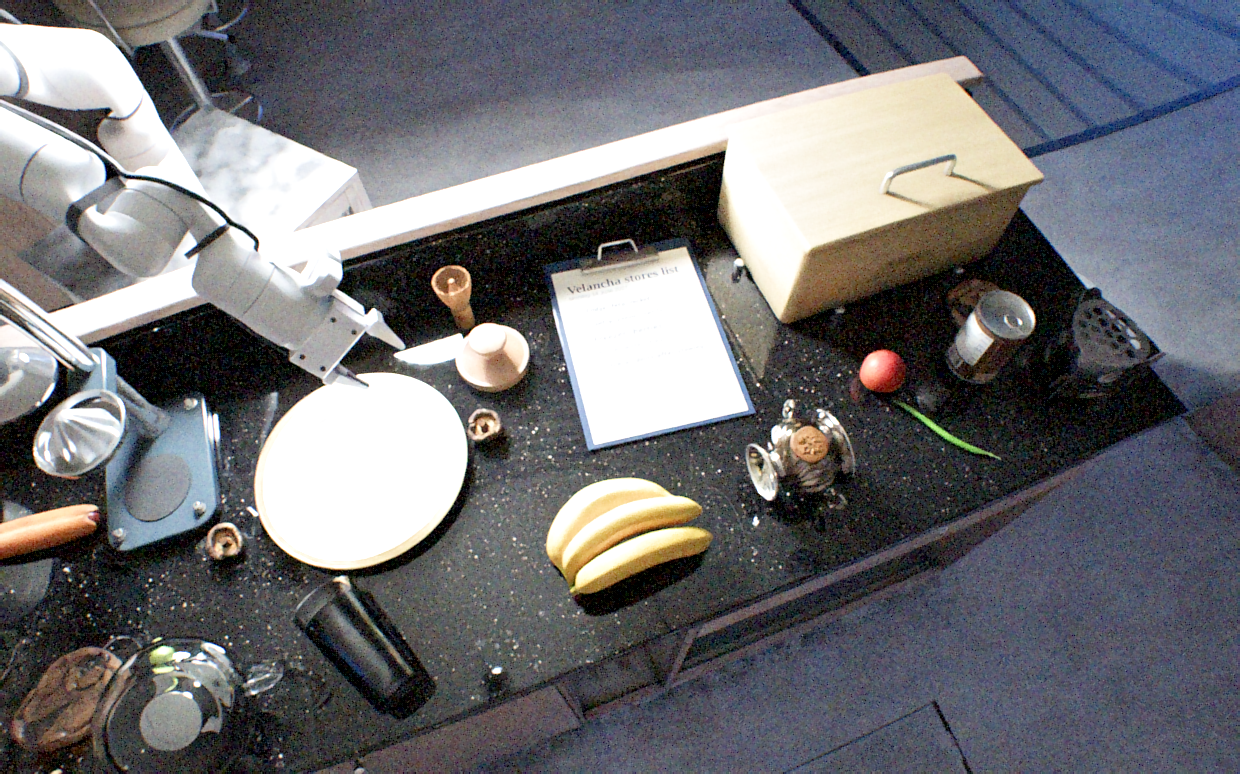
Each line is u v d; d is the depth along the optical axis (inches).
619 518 29.88
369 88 104.33
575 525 30.87
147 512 33.45
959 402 36.32
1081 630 63.86
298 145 49.38
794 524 33.32
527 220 39.09
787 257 35.49
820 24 109.73
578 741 60.80
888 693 62.02
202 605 31.97
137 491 34.01
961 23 110.40
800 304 37.42
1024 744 59.25
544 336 38.91
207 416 36.24
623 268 40.91
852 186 34.69
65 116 83.97
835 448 31.48
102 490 34.88
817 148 36.05
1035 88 102.18
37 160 22.84
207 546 32.46
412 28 111.66
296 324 27.88
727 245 41.82
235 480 35.06
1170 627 63.76
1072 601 65.25
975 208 35.53
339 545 32.59
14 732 28.93
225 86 105.97
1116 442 35.02
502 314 39.71
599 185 38.34
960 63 42.33
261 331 27.90
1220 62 102.96
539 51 107.54
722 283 40.44
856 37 108.02
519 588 32.13
